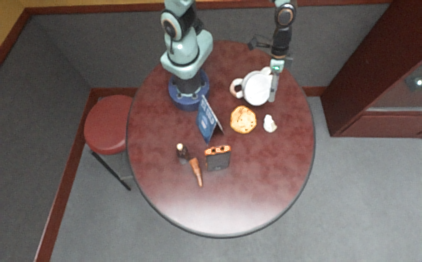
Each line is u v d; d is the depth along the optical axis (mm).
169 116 733
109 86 1973
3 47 1162
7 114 1192
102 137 1052
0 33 1151
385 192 1570
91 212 1632
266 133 682
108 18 1344
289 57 484
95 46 1552
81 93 1854
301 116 702
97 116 1110
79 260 1491
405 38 1086
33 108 1363
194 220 579
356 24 1314
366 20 1288
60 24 1397
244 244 1474
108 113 1113
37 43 1391
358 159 1691
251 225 565
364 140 1759
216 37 1440
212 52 856
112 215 1613
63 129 1636
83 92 1882
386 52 1206
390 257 1391
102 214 1620
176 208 596
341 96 1631
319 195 1588
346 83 1570
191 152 669
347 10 1237
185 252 1474
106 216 1612
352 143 1754
